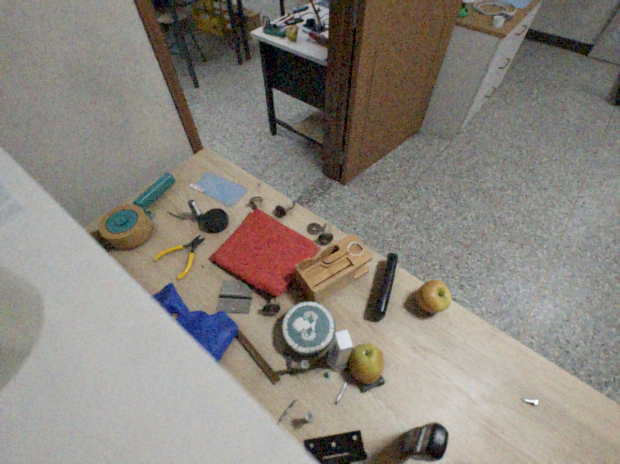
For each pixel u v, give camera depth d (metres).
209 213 0.816
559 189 2.113
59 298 0.216
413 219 1.970
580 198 2.065
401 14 1.470
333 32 1.455
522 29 2.183
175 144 0.978
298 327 0.616
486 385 0.599
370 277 0.735
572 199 2.061
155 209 0.860
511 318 1.594
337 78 1.595
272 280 0.704
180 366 0.190
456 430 0.557
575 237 1.883
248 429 0.171
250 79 2.959
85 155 0.786
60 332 0.203
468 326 0.666
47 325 0.205
